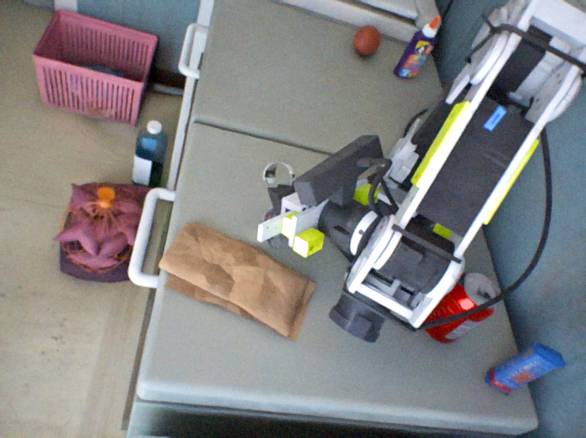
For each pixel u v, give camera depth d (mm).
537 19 403
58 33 1873
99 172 1748
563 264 779
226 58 931
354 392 615
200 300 617
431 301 452
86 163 1752
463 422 654
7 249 1476
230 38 974
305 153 847
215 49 936
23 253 1484
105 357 1386
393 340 680
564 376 736
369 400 616
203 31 1003
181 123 1460
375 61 1105
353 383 622
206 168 753
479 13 1169
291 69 980
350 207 563
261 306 618
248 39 992
